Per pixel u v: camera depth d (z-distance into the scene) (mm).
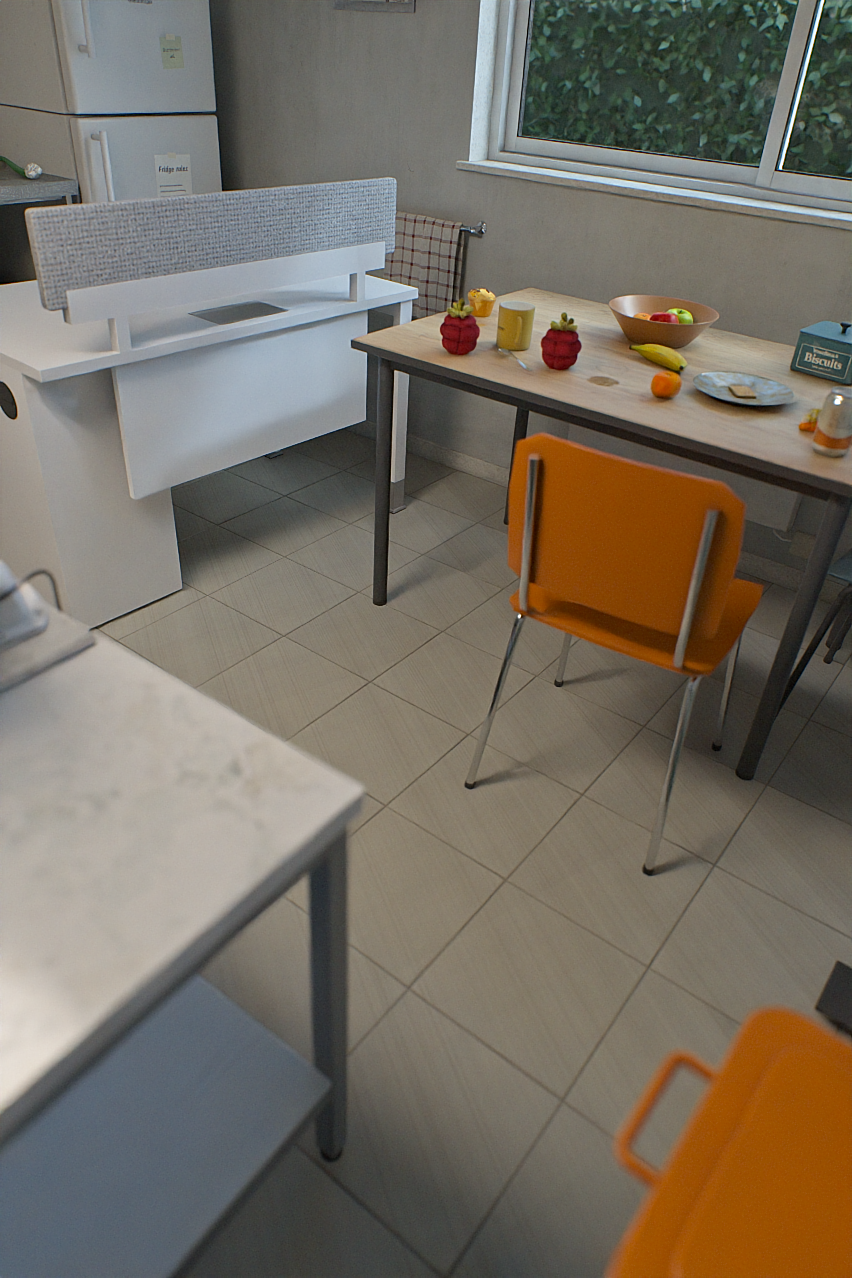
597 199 2553
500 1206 1218
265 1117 1077
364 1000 1466
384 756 1964
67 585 2180
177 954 706
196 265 1998
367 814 1815
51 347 1946
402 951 1548
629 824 1833
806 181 2304
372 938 1567
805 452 1624
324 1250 1162
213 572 2579
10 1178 1005
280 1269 1141
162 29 2733
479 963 1537
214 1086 1105
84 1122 1060
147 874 765
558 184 2577
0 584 992
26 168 2654
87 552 2185
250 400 2312
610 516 1416
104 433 2087
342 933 977
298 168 3162
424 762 1955
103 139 2658
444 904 1637
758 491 2546
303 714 2068
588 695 2191
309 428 2520
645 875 1722
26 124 2788
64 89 2630
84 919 723
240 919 766
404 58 2734
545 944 1577
